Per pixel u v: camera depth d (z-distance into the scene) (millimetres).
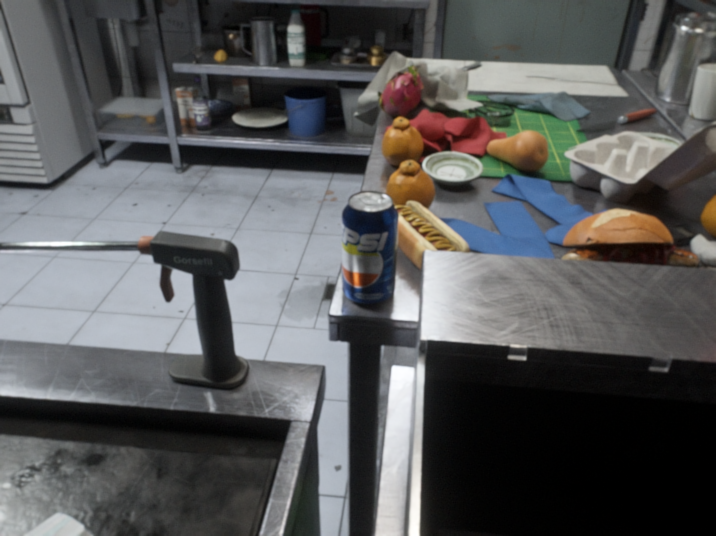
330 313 675
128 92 3632
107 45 3493
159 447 581
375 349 719
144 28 3420
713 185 983
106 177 3131
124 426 602
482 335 441
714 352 430
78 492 511
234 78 3316
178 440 588
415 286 723
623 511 489
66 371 633
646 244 700
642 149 962
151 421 603
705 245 733
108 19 3414
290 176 3185
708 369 413
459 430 481
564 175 999
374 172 1006
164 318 2140
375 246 639
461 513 485
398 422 580
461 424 477
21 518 490
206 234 2650
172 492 512
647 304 478
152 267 2418
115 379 624
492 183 977
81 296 2243
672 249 694
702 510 492
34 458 540
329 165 3318
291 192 3022
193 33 3405
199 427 601
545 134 1162
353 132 3118
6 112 2761
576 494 502
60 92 2984
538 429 471
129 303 2211
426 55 3337
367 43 3335
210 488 515
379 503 505
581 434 469
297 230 2695
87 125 3089
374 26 3284
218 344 592
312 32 3104
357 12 3255
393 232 643
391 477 527
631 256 697
